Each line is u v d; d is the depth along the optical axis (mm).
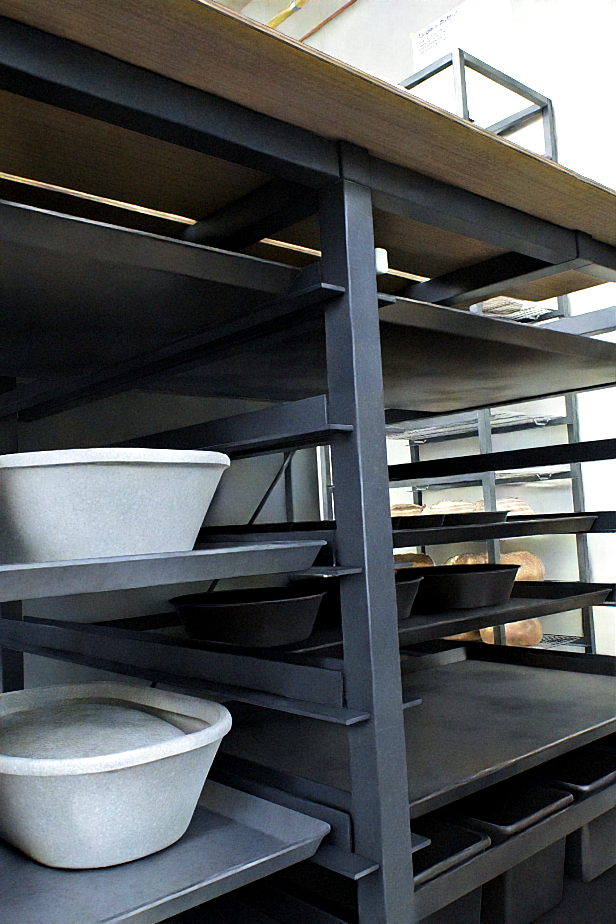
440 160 622
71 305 579
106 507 535
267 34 450
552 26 2478
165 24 436
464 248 832
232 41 454
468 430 2602
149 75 474
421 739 821
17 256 472
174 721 680
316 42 3311
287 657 662
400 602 984
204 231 708
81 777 516
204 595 961
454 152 609
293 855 536
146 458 534
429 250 832
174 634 987
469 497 2698
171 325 651
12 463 524
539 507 2494
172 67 477
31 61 425
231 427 669
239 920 653
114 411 1289
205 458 570
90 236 476
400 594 979
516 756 748
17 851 586
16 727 631
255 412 644
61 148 570
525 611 952
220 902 673
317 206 624
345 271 571
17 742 595
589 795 888
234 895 714
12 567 410
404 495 2920
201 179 633
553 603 989
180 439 729
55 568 429
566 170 658
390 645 560
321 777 717
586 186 688
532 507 2513
